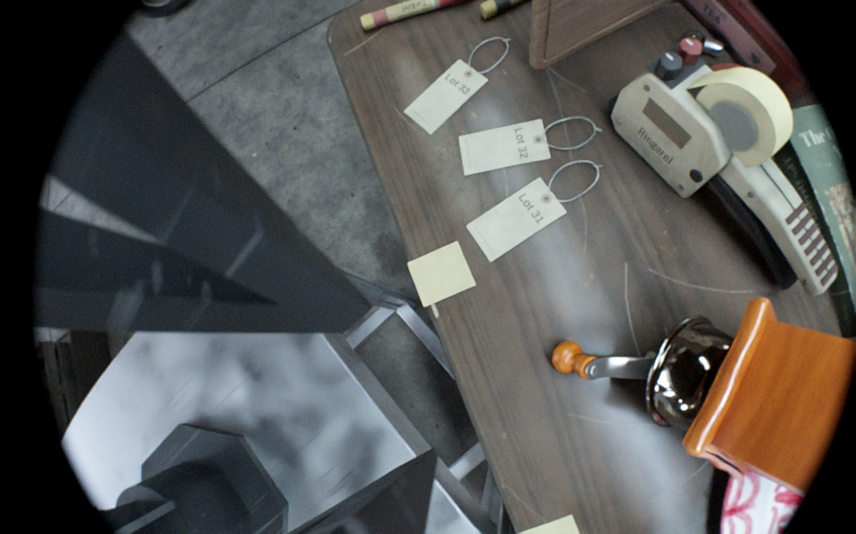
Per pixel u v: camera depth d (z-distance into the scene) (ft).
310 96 4.328
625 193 1.092
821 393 0.526
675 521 0.922
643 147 1.052
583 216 1.104
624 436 0.987
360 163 4.041
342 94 4.243
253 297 0.188
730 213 1.024
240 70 4.646
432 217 1.192
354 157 4.067
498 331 1.096
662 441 0.965
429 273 1.162
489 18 1.278
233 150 4.421
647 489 0.952
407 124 1.264
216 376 1.239
